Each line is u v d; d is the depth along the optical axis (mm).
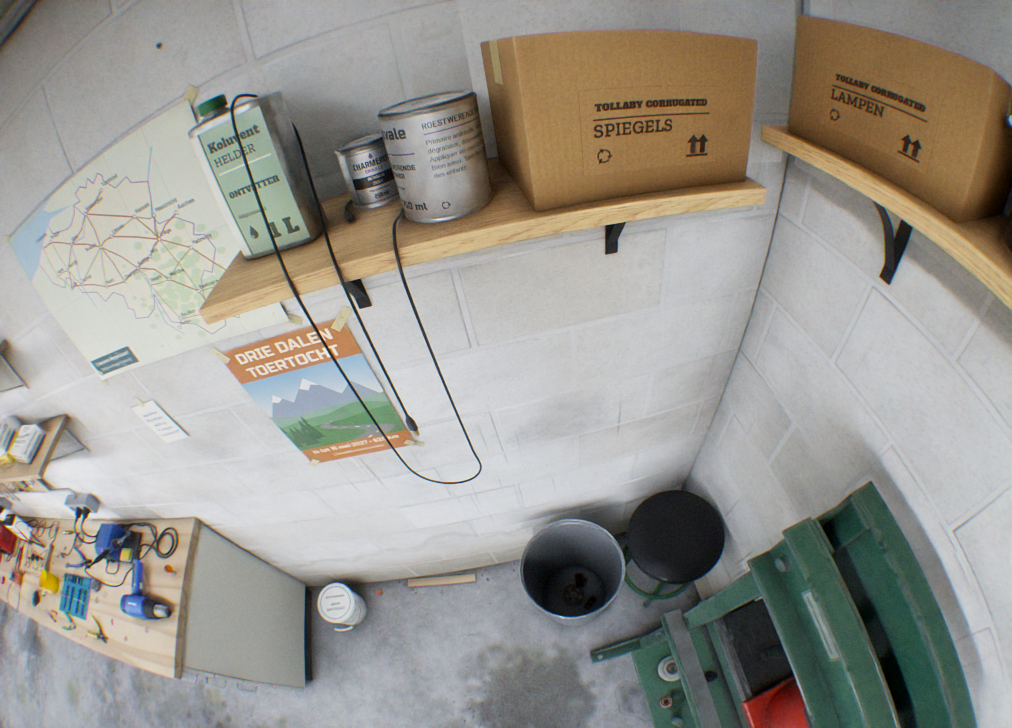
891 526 298
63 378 576
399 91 452
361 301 659
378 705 1240
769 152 599
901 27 253
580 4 408
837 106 285
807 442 739
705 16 425
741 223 701
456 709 1233
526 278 701
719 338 924
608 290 755
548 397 941
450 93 371
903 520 452
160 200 440
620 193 383
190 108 372
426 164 350
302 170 380
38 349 501
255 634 1114
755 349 895
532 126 320
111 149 353
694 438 1255
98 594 769
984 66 104
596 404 997
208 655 825
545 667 1353
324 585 1690
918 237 379
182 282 542
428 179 361
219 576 1076
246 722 1076
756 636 502
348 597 1496
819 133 326
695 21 431
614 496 1433
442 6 385
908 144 222
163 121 367
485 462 1084
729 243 730
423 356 777
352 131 474
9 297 393
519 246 657
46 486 793
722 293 823
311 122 449
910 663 198
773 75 495
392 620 1556
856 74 242
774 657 433
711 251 737
